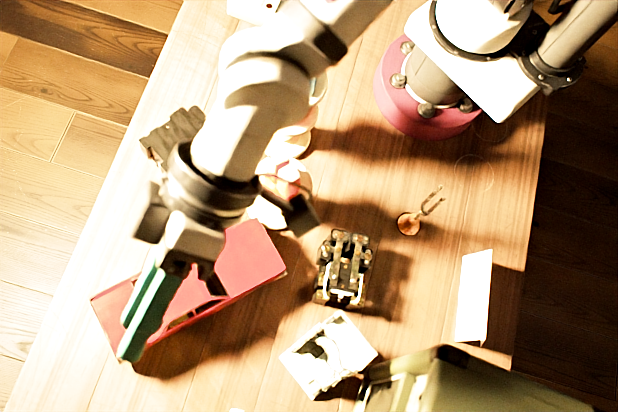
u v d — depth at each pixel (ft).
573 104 6.346
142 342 1.606
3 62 5.524
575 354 5.416
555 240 5.772
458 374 1.726
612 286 5.700
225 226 1.447
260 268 2.545
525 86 2.522
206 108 2.934
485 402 1.711
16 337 4.756
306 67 1.352
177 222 1.392
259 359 2.574
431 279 2.814
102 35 5.772
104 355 2.485
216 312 2.613
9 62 5.533
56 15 5.769
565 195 5.957
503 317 2.805
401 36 3.068
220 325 2.597
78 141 5.378
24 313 4.825
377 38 3.227
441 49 2.547
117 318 2.383
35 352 2.449
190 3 3.122
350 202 2.883
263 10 2.999
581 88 6.433
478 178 3.033
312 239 2.791
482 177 3.039
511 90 2.504
